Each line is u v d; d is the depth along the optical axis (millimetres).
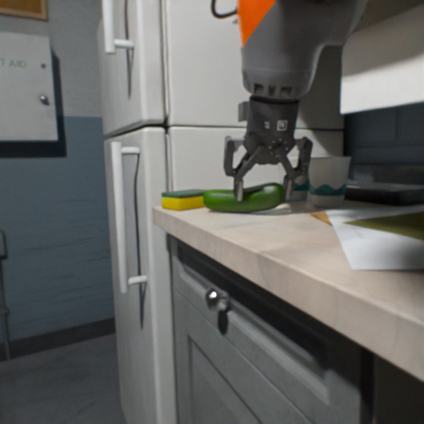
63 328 1831
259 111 473
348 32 402
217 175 810
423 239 364
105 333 1937
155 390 808
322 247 368
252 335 462
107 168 1167
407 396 333
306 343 366
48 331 1797
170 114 746
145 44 699
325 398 342
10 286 1692
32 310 1750
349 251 344
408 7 682
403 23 572
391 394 320
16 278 1700
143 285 829
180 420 780
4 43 1448
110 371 1614
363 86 647
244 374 488
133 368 1034
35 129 1537
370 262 309
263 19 400
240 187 544
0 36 1439
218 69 781
